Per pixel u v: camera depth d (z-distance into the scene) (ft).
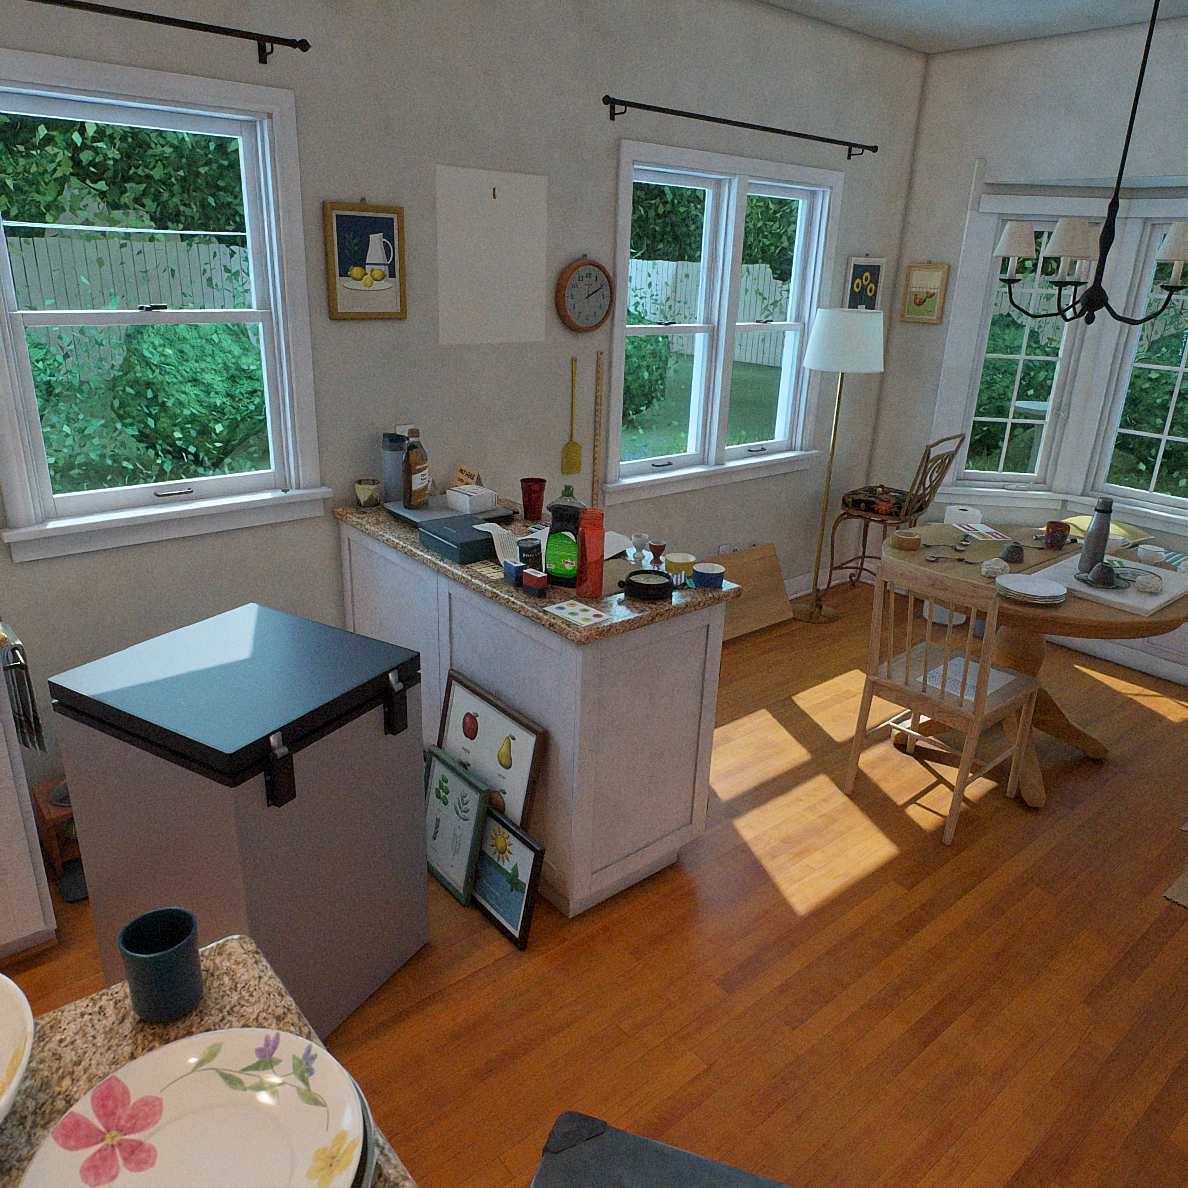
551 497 12.112
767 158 12.904
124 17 7.389
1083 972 7.801
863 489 15.890
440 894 8.466
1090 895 8.780
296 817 6.072
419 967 7.590
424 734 9.626
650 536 13.575
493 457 11.317
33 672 8.591
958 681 9.786
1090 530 9.911
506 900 7.986
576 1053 6.823
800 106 13.033
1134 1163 6.124
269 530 9.703
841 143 13.419
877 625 9.630
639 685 7.708
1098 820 10.002
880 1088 6.623
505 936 7.973
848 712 12.235
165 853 6.152
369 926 7.043
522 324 11.032
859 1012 7.297
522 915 7.779
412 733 7.036
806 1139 6.214
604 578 8.120
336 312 9.439
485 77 9.816
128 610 8.994
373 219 9.430
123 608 8.958
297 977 6.407
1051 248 8.783
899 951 7.968
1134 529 14.411
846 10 12.223
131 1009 3.323
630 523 13.222
